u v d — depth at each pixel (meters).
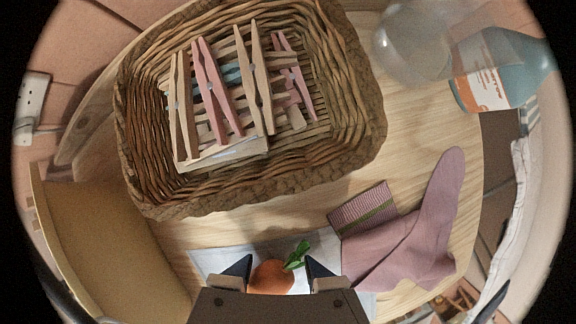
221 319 0.061
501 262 0.138
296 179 0.079
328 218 0.148
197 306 0.065
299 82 0.111
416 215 0.139
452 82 0.124
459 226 0.149
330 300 0.081
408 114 0.138
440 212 0.134
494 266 0.160
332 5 0.069
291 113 0.113
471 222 0.148
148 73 0.102
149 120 0.109
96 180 0.156
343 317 0.067
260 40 0.089
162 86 0.101
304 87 0.111
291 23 0.114
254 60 0.082
